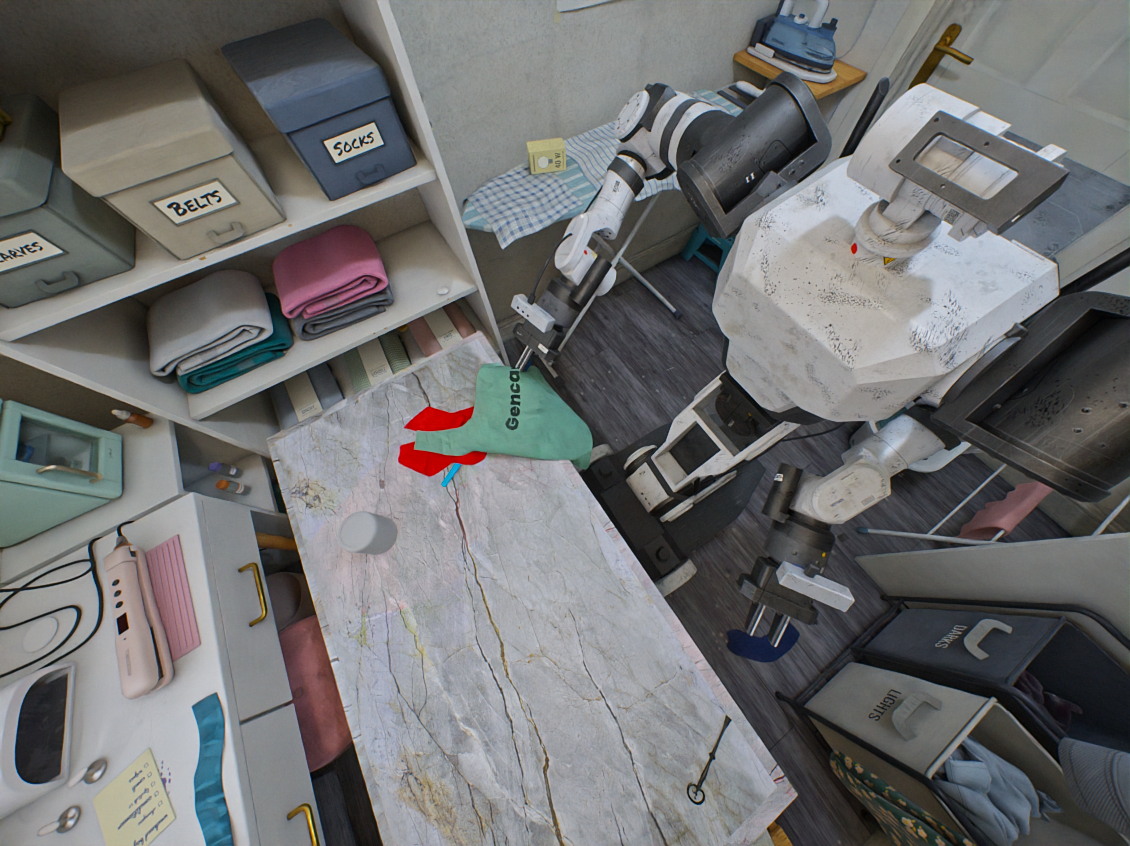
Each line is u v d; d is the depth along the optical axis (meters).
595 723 0.632
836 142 1.420
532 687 0.657
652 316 1.944
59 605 0.709
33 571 0.800
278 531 1.207
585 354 1.845
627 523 1.287
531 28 0.958
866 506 0.523
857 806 1.091
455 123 1.029
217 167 0.589
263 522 1.124
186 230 0.625
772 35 1.264
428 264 1.103
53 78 0.640
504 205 1.044
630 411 1.696
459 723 0.637
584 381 1.775
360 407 0.923
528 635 0.693
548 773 0.605
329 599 0.729
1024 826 0.737
